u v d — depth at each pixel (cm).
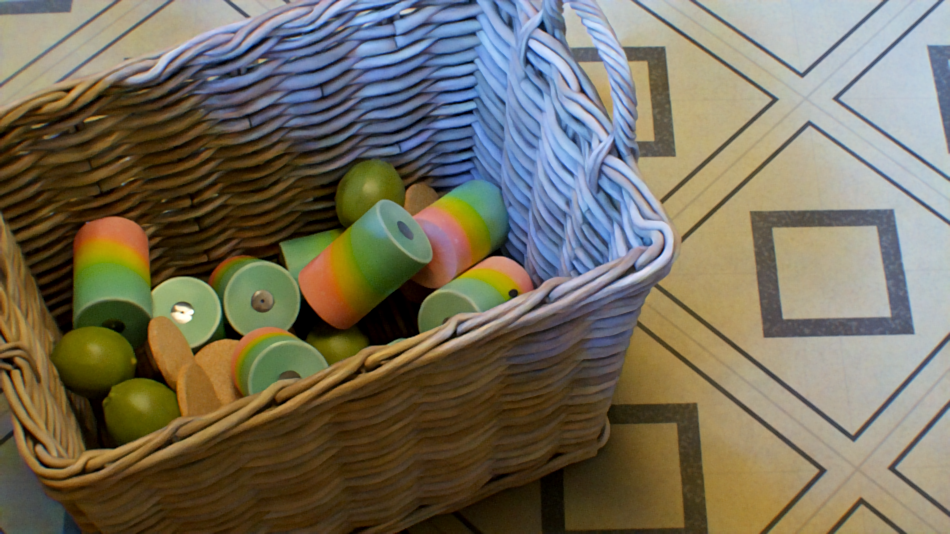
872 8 191.3
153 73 146.1
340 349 158.5
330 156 161.5
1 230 147.3
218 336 156.1
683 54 187.8
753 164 179.5
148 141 152.4
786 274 172.0
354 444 139.2
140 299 150.1
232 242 165.6
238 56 149.7
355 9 150.9
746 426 162.7
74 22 191.7
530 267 163.6
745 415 163.4
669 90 185.0
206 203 160.5
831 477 159.6
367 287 155.6
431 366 132.6
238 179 159.4
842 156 180.0
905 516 157.2
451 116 166.4
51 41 190.2
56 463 126.1
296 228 167.4
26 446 127.5
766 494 158.8
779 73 186.2
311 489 142.6
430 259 156.8
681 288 171.3
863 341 167.6
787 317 169.3
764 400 164.2
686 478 159.9
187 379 147.2
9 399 129.3
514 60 152.7
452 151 170.0
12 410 129.5
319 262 157.3
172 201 158.6
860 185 177.9
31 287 155.0
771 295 170.7
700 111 183.4
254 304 156.6
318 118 157.6
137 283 151.1
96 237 153.7
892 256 173.0
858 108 183.5
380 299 157.5
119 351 147.1
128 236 154.4
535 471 158.7
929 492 158.5
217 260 166.1
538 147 153.9
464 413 142.7
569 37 189.2
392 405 135.5
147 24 191.3
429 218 159.4
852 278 171.6
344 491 147.1
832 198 177.0
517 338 136.5
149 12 192.3
